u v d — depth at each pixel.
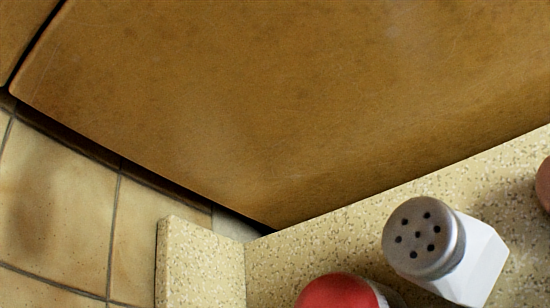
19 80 0.208
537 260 0.240
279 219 0.404
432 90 0.263
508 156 0.281
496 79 0.256
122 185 0.323
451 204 0.294
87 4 0.175
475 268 0.208
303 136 0.294
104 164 0.315
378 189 0.370
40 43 0.189
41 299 0.219
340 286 0.249
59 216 0.258
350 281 0.250
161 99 0.245
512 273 0.247
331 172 0.338
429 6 0.204
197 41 0.211
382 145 0.312
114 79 0.224
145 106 0.249
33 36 0.184
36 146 0.258
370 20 0.211
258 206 0.377
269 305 0.350
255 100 0.257
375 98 0.266
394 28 0.216
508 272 0.249
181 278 0.312
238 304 0.354
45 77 0.211
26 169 0.244
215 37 0.210
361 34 0.219
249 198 0.363
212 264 0.347
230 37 0.212
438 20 0.212
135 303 0.289
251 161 0.314
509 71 0.250
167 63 0.221
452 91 0.265
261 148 0.301
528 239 0.250
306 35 0.216
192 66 0.226
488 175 0.285
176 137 0.280
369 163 0.332
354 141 0.304
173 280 0.304
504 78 0.256
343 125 0.287
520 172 0.271
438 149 0.324
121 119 0.256
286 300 0.342
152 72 0.225
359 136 0.300
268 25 0.208
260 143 0.296
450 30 0.219
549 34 0.221
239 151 0.302
